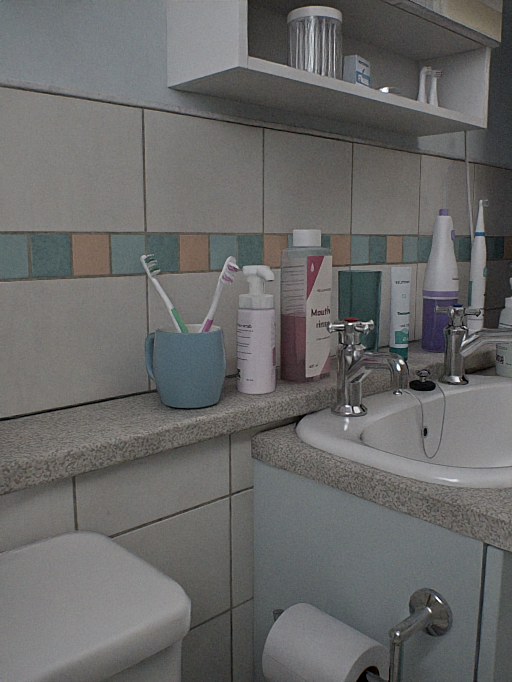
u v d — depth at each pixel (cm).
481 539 55.8
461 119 101.0
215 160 84.4
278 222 93.7
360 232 107.0
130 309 78.2
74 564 53.2
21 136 66.6
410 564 62.2
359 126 104.9
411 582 62.3
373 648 60.6
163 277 81.0
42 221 69.2
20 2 65.5
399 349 101.3
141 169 76.9
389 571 64.2
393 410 84.6
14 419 68.7
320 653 60.6
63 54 69.3
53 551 55.4
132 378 79.5
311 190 97.7
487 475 60.6
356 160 104.2
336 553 69.3
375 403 87.0
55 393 72.7
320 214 99.7
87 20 70.7
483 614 56.9
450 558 58.7
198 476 72.4
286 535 74.9
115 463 63.0
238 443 76.0
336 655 59.8
